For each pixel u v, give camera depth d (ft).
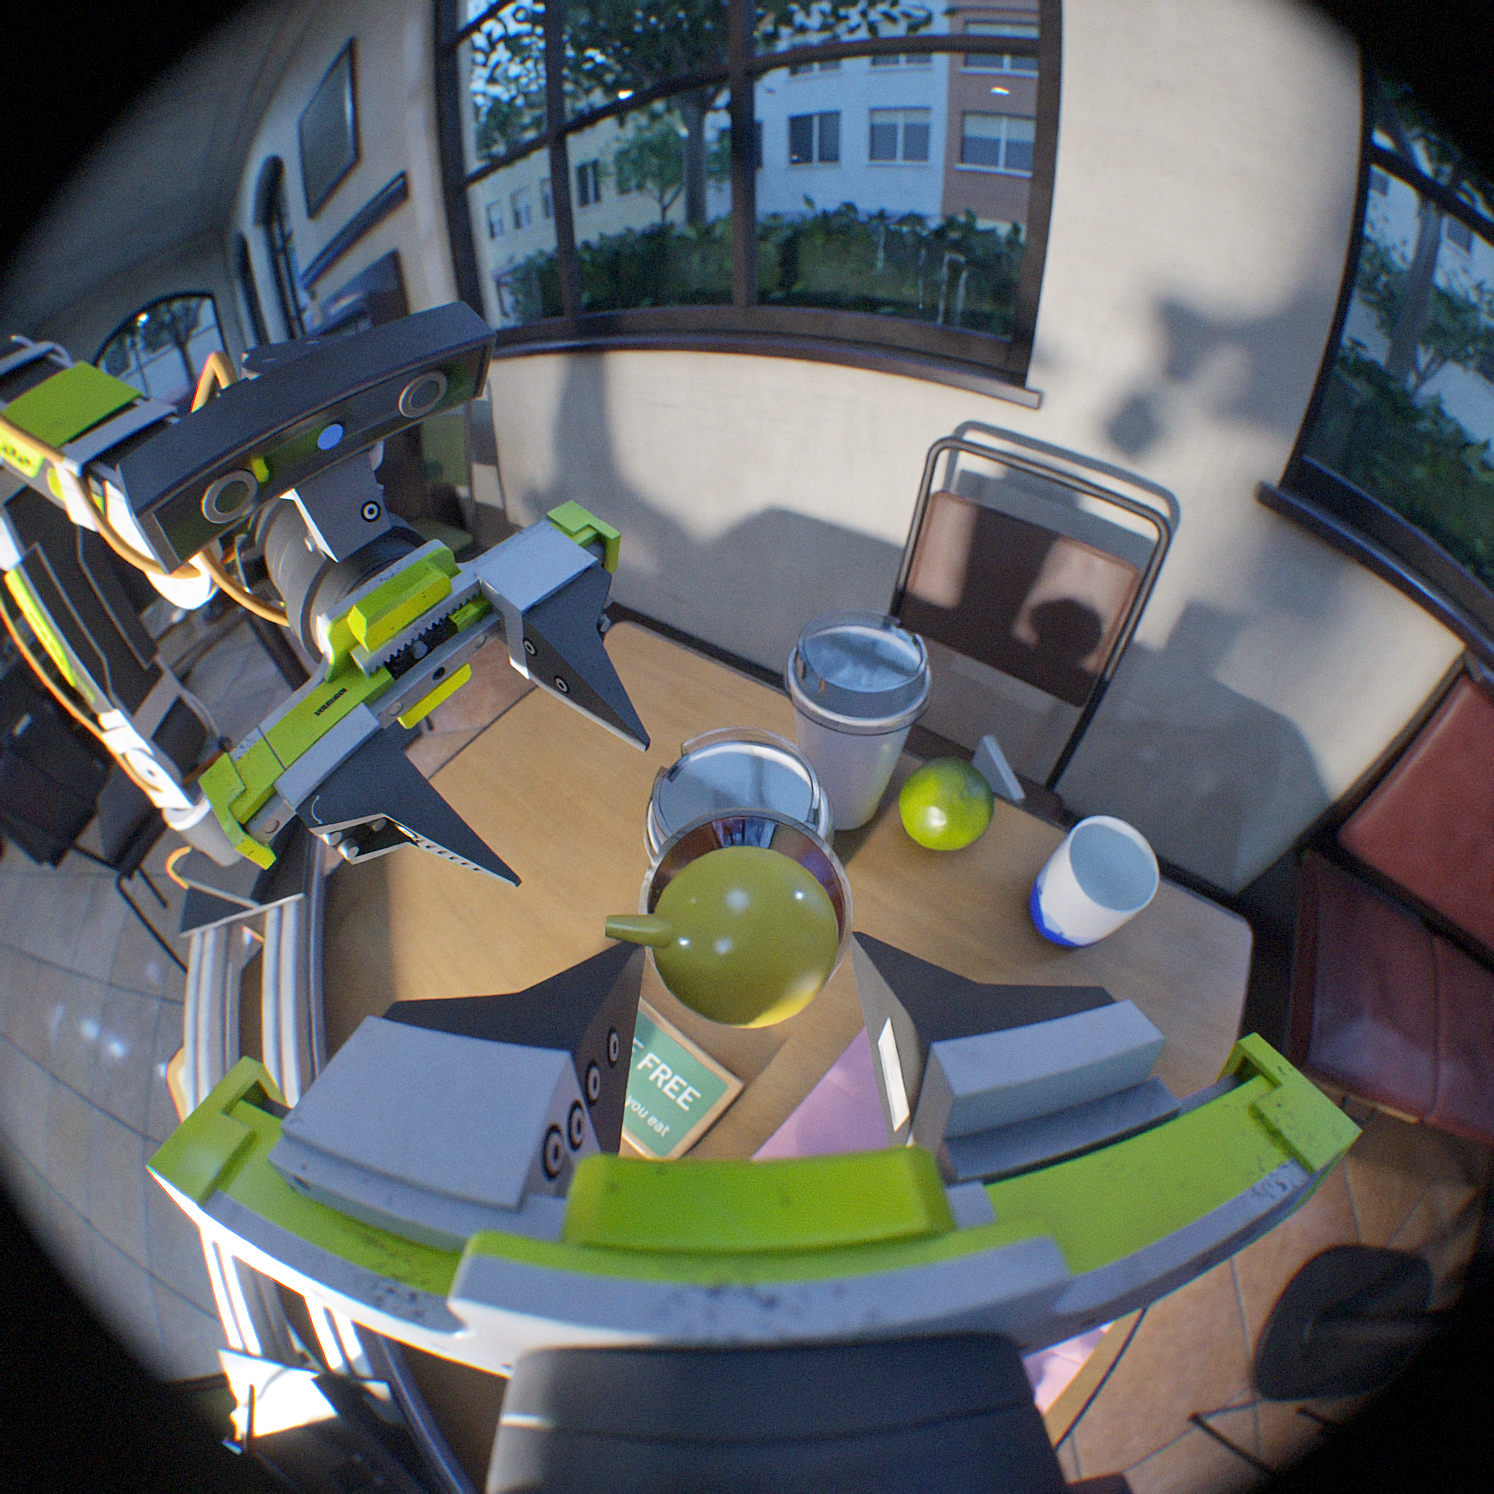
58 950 2.075
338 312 3.811
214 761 0.933
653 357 3.089
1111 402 1.862
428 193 2.831
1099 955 1.102
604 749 1.553
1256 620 1.994
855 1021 1.043
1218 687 2.345
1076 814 3.580
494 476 5.138
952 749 2.631
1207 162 0.809
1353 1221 1.176
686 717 1.639
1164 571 2.207
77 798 1.905
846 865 1.305
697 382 3.068
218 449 0.235
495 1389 0.393
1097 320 1.641
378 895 1.189
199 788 0.873
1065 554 1.991
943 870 1.288
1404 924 1.669
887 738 1.066
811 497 3.236
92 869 2.996
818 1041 1.015
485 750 1.547
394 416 0.395
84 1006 1.865
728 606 4.384
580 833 1.359
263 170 3.056
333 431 0.337
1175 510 1.985
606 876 1.277
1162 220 1.136
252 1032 0.845
